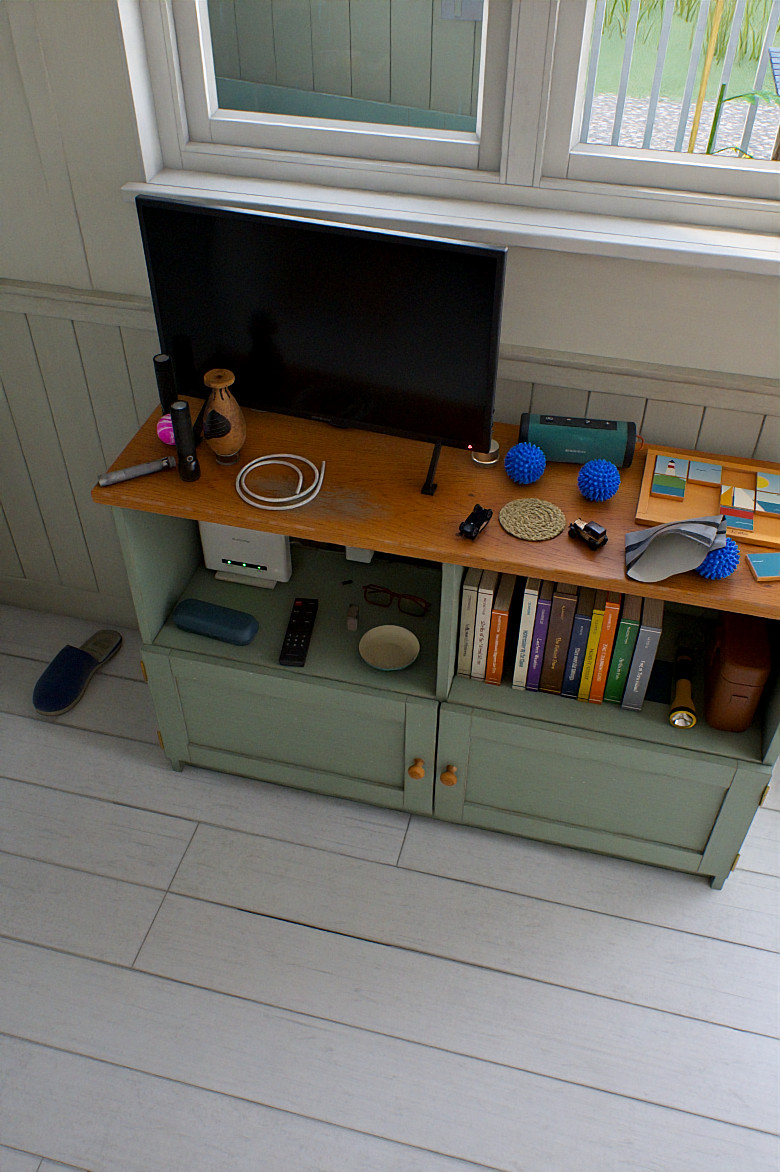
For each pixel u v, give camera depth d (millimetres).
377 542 1471
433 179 1569
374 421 1580
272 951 1784
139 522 1668
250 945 1792
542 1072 1635
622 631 1591
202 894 1865
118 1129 1567
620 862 1920
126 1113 1584
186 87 1591
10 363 1929
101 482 1545
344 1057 1650
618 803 1761
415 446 1642
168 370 1593
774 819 1994
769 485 1551
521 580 1913
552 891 1874
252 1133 1564
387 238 1372
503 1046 1665
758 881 1892
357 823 1980
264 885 1879
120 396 1916
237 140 1628
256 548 1864
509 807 1847
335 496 1543
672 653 1794
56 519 2190
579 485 1530
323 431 1672
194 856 1923
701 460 1601
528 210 1548
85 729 2150
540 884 1884
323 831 1966
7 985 1735
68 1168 1526
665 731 1663
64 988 1732
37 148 1626
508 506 1521
